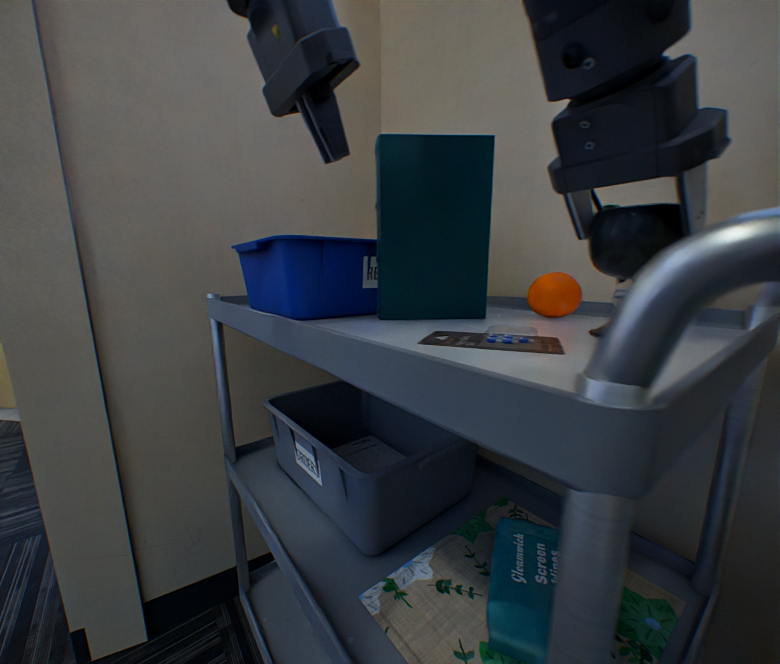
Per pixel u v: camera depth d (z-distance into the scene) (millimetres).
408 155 440
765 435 449
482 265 474
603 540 135
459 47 738
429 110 826
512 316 512
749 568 477
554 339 333
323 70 284
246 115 801
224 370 729
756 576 473
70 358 706
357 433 892
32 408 696
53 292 677
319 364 312
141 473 816
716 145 237
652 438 126
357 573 484
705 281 104
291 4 269
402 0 850
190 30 724
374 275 556
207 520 912
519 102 650
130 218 726
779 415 436
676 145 237
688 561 472
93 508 771
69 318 694
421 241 463
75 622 797
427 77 818
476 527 566
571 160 295
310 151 887
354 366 263
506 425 160
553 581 407
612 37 214
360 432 898
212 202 796
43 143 634
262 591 838
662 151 244
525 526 495
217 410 878
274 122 833
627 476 128
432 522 580
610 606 141
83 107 662
